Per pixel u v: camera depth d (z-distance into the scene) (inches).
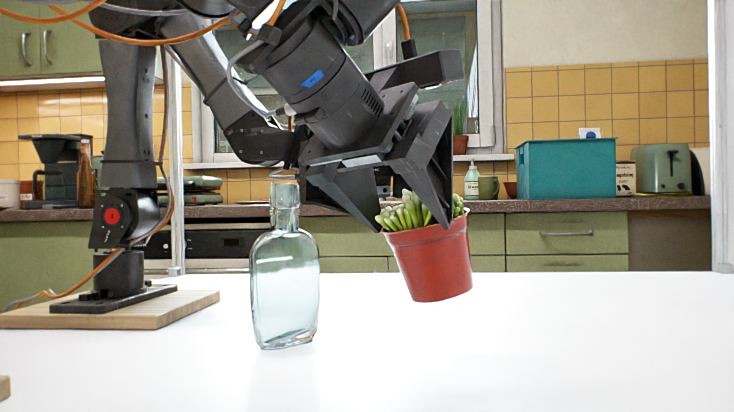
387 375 20.61
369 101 19.60
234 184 111.26
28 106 116.08
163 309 30.18
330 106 19.01
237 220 98.91
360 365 21.91
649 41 102.12
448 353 23.32
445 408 17.29
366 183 23.18
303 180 26.27
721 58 44.11
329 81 18.68
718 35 44.25
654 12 101.94
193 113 112.93
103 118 114.22
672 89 101.50
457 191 106.24
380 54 111.76
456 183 106.23
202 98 116.16
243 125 30.40
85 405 18.22
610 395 18.09
